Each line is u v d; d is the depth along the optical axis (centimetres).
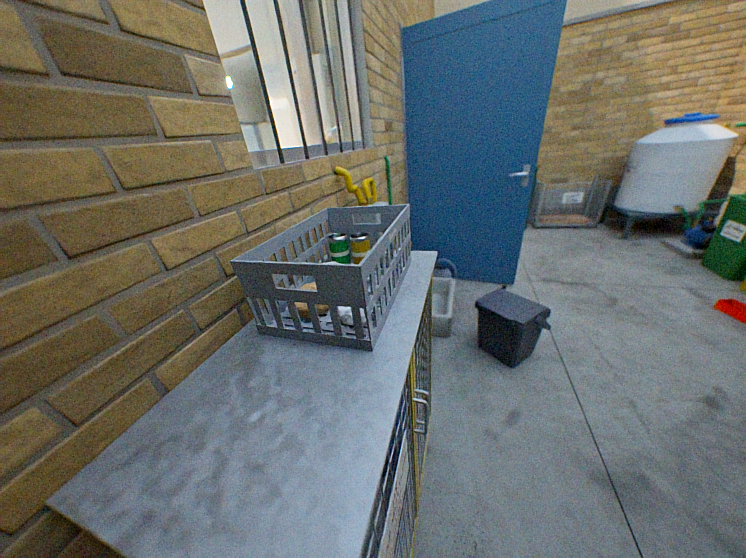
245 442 40.2
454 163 223.3
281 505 32.4
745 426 122.0
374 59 147.3
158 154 47.1
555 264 278.0
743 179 262.0
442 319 191.1
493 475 116.7
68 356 37.9
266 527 30.7
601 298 218.3
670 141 264.9
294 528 30.3
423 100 210.6
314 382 49.0
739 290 206.7
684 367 152.8
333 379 49.1
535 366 165.8
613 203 341.4
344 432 39.7
